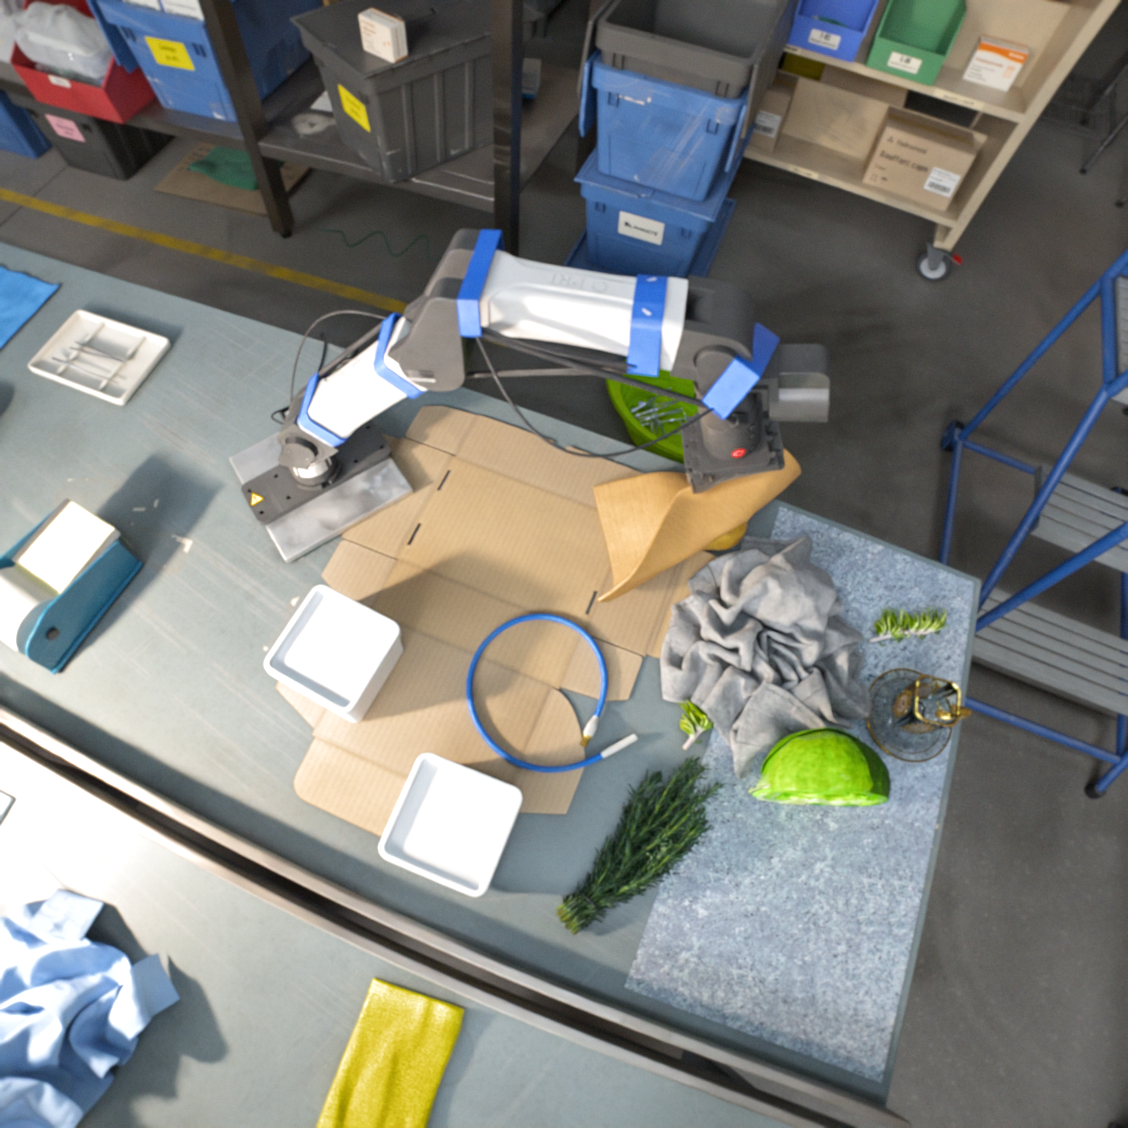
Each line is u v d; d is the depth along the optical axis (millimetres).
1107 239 2607
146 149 2514
